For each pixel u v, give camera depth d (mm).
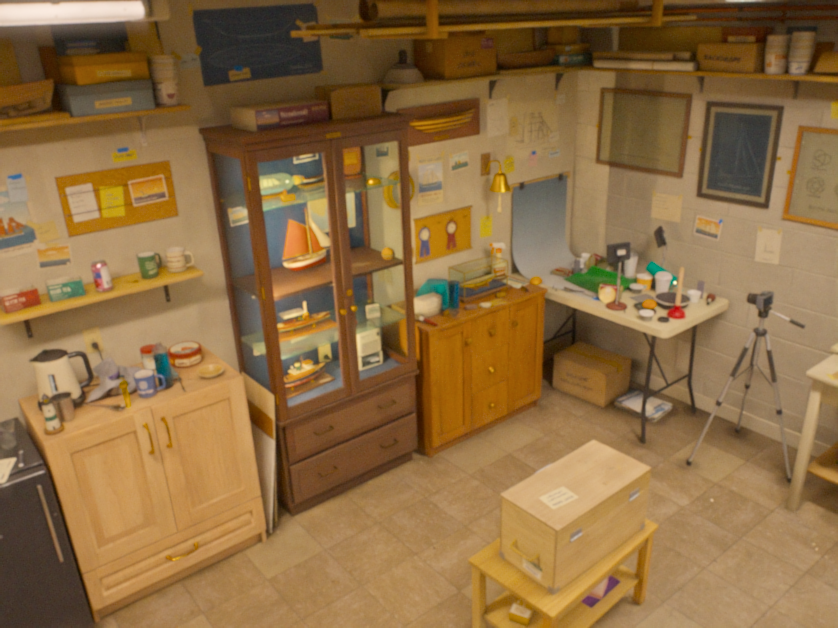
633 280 4372
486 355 4029
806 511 3485
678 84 3947
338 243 3208
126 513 2897
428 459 4017
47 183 2771
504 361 4144
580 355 4620
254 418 3465
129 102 2619
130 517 2914
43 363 2749
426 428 3972
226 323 3442
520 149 4332
